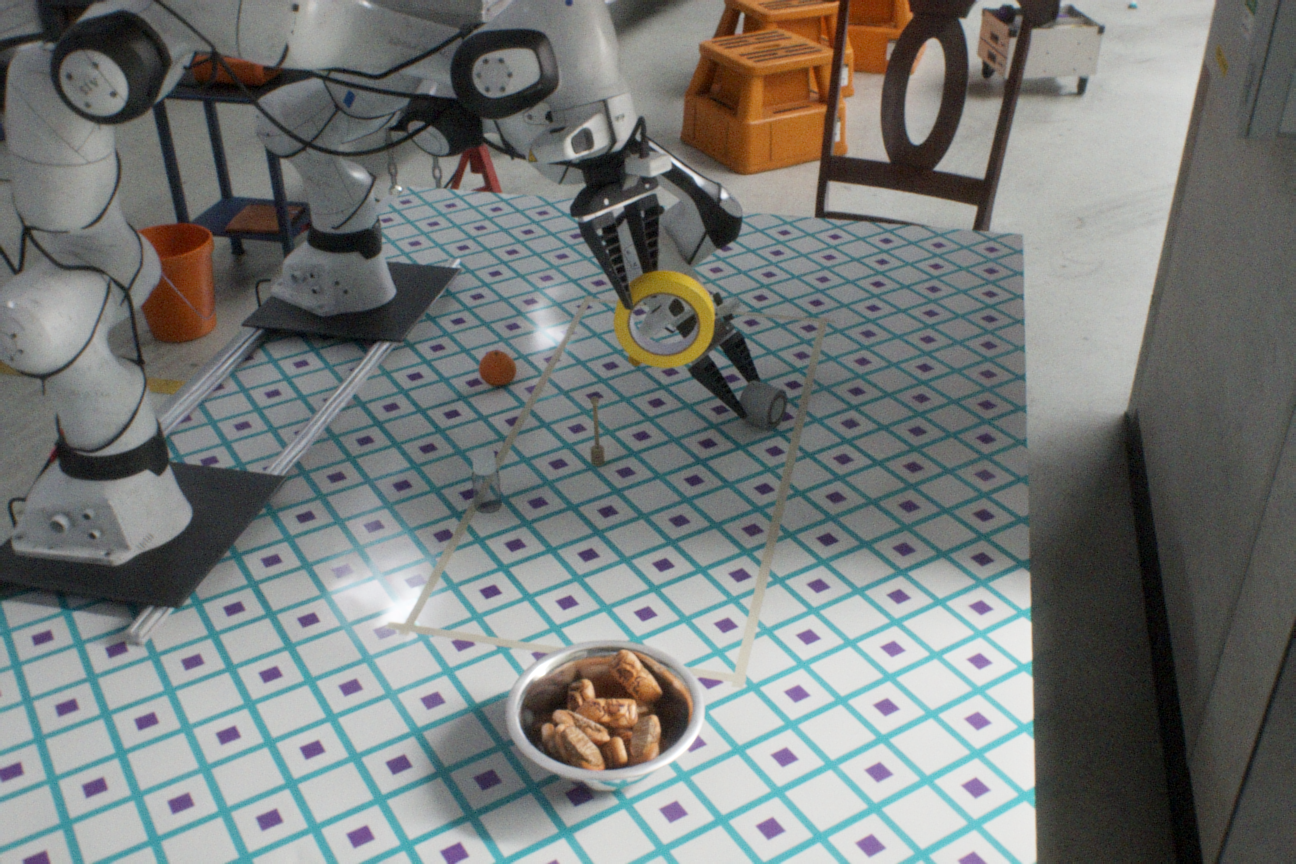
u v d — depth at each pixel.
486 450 1.777
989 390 2.072
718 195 1.967
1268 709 1.774
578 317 2.303
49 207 1.441
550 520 1.786
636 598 1.642
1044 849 2.195
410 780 1.388
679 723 1.395
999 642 1.564
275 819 1.345
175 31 1.331
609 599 1.641
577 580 1.674
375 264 2.267
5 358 1.478
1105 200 4.613
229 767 1.406
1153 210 4.532
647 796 1.366
